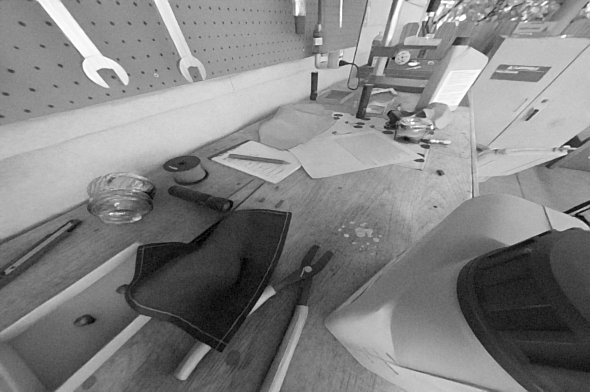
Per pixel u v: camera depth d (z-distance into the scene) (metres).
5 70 0.238
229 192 0.406
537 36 1.382
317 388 0.187
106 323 0.226
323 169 0.465
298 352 0.207
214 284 0.256
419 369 0.068
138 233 0.328
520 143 1.814
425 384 0.075
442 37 1.852
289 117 0.638
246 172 0.452
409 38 0.845
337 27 0.821
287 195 0.397
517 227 0.079
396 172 0.455
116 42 0.306
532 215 0.097
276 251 0.297
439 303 0.054
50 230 0.335
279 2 0.525
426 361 0.062
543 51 1.351
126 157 0.439
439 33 1.840
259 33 0.516
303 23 0.567
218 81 0.540
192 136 0.550
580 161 1.753
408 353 0.070
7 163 0.310
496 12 2.661
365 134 0.607
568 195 1.557
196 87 0.497
